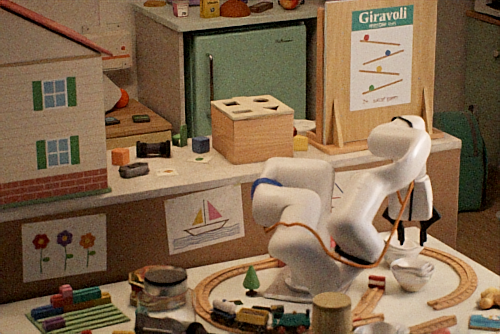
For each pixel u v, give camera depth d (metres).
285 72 4.889
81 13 4.970
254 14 4.785
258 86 4.856
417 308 3.031
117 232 3.172
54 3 4.913
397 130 2.915
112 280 3.204
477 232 5.089
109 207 3.143
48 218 3.082
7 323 2.975
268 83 4.871
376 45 3.439
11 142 3.015
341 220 2.765
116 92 4.965
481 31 5.639
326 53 3.381
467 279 3.164
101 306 3.031
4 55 2.948
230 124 3.338
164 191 3.195
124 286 3.167
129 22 5.065
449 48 5.754
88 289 3.025
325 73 3.399
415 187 3.019
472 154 5.203
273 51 4.841
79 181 3.117
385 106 3.508
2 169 3.025
